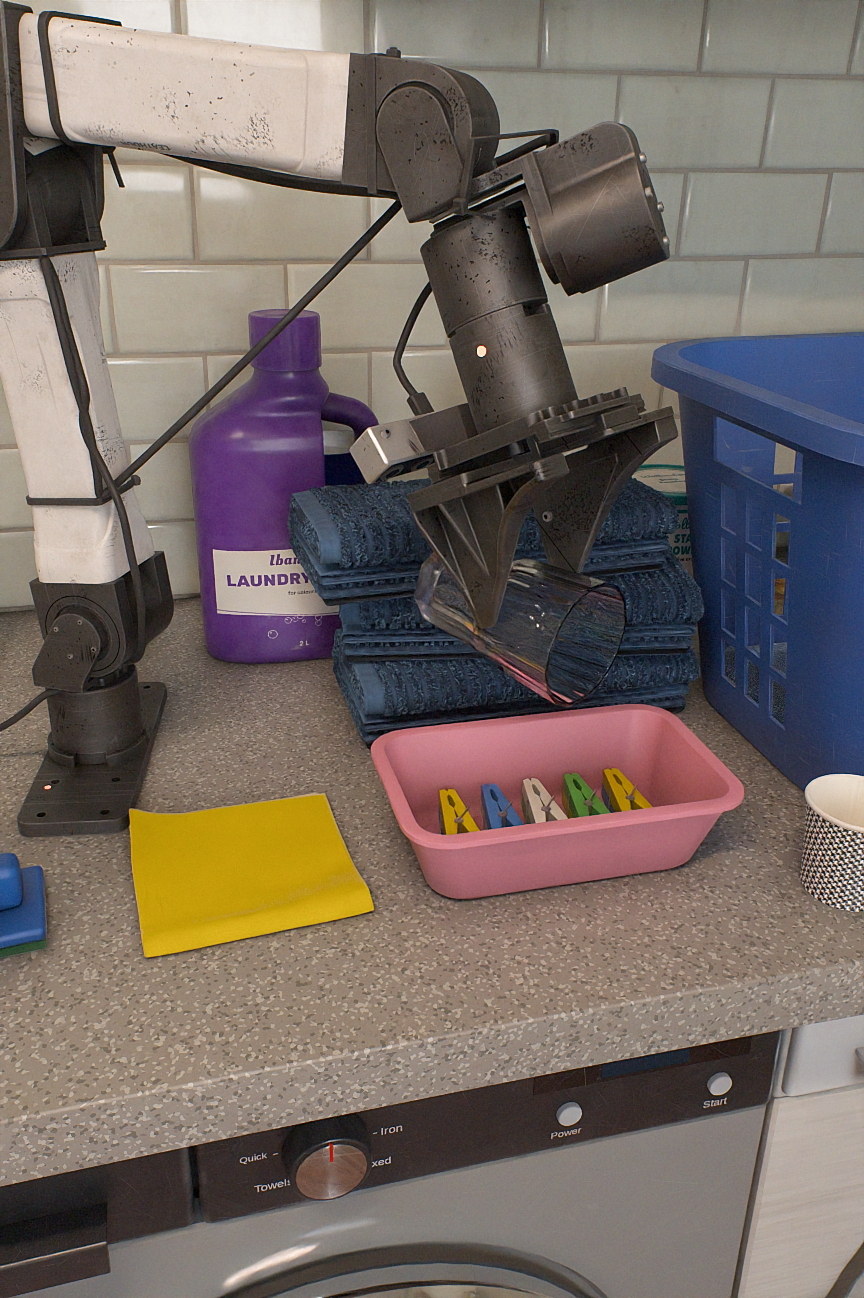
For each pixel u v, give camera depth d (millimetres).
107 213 899
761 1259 806
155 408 972
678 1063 688
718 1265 795
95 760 749
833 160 1037
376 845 684
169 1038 534
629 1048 575
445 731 700
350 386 1009
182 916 608
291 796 735
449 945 599
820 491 641
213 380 975
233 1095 518
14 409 656
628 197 513
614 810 698
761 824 713
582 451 609
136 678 755
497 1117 668
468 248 544
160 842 671
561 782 727
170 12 854
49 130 574
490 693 784
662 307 1054
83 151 640
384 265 972
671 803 701
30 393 648
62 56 558
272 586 892
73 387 626
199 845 672
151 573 727
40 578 691
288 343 832
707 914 627
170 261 927
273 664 925
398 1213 686
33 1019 545
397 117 516
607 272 538
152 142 570
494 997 563
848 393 898
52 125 570
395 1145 655
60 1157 506
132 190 897
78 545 677
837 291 1094
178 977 573
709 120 992
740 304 1075
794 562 688
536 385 551
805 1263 822
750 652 774
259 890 632
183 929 596
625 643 800
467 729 704
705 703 870
